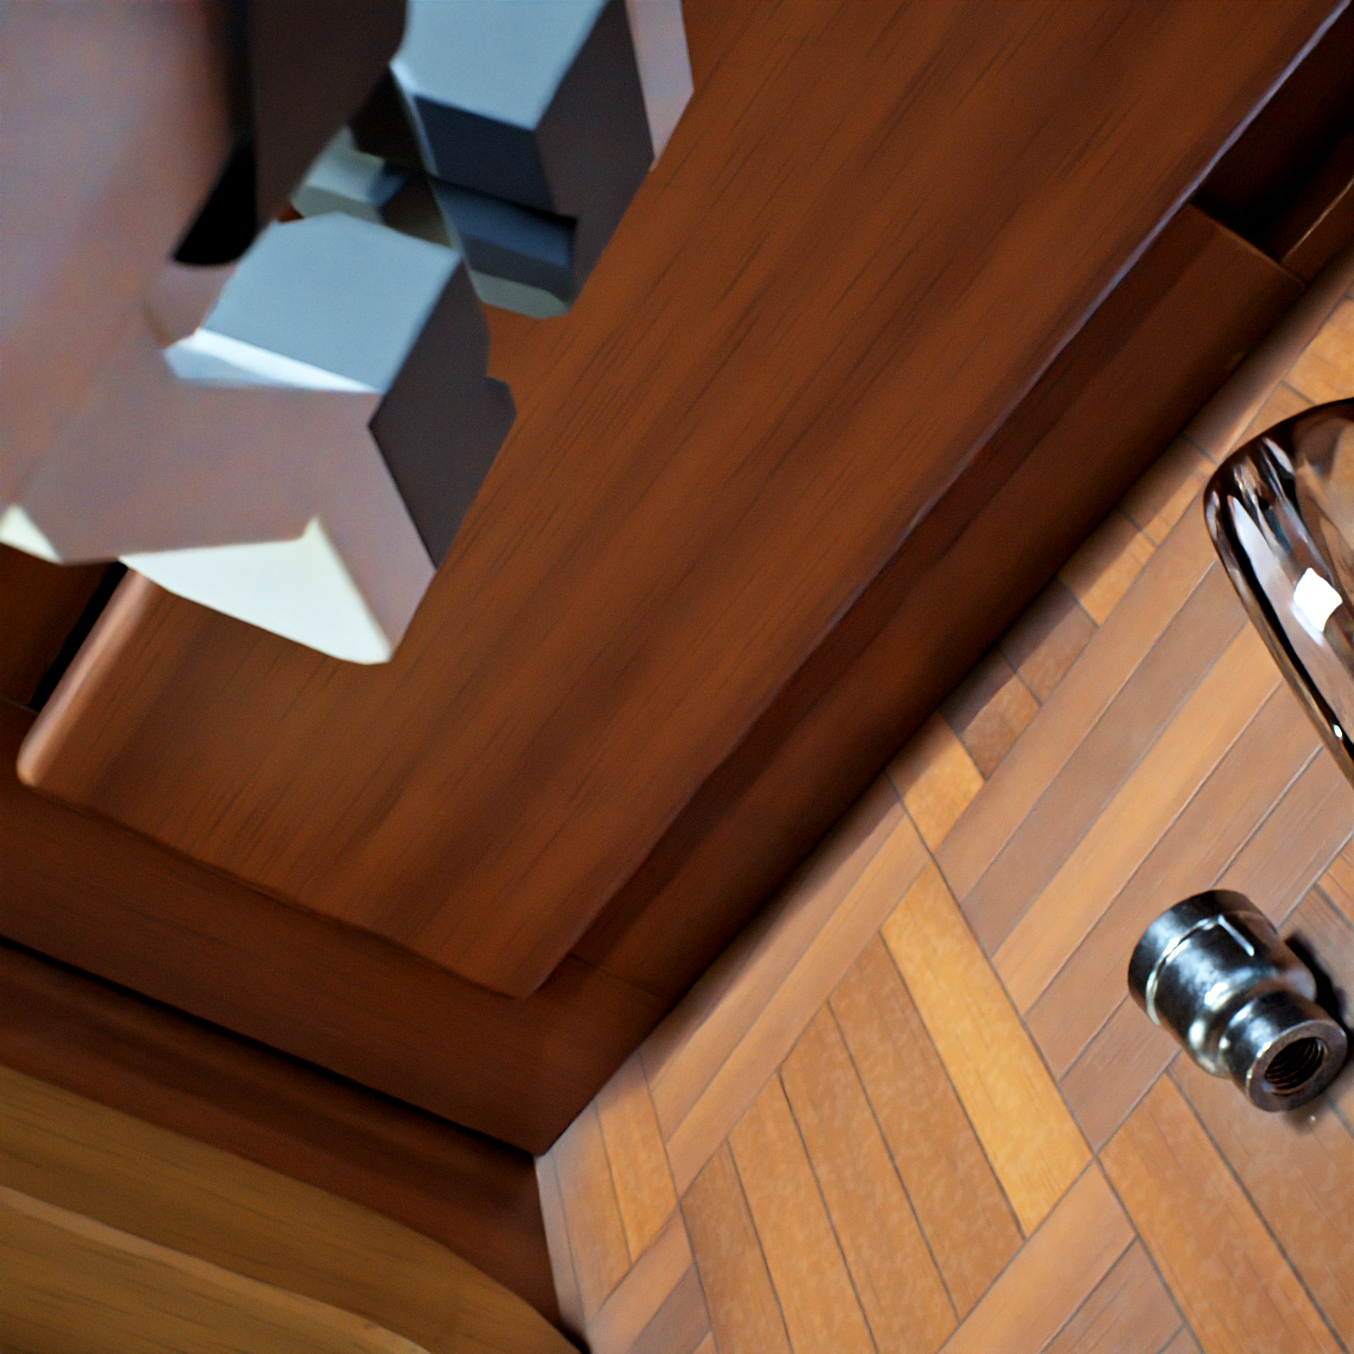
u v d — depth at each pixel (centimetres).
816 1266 50.0
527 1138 65.3
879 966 53.6
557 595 51.6
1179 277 50.1
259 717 53.1
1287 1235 37.6
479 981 58.7
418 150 10.6
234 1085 60.4
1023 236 47.1
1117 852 47.0
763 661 53.1
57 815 57.0
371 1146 61.8
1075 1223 42.7
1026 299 47.9
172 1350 51.9
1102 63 44.9
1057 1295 42.2
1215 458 50.7
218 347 8.8
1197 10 44.4
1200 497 50.5
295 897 56.5
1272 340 50.8
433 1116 65.1
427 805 55.0
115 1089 57.1
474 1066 63.4
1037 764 51.4
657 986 62.0
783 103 45.0
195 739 53.4
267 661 52.2
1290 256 50.0
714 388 48.7
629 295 47.2
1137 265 48.1
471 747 54.1
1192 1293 39.0
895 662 55.9
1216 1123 40.4
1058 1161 44.0
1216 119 45.8
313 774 54.2
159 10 5.2
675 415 49.0
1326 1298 36.2
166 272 7.0
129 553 7.5
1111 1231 41.6
